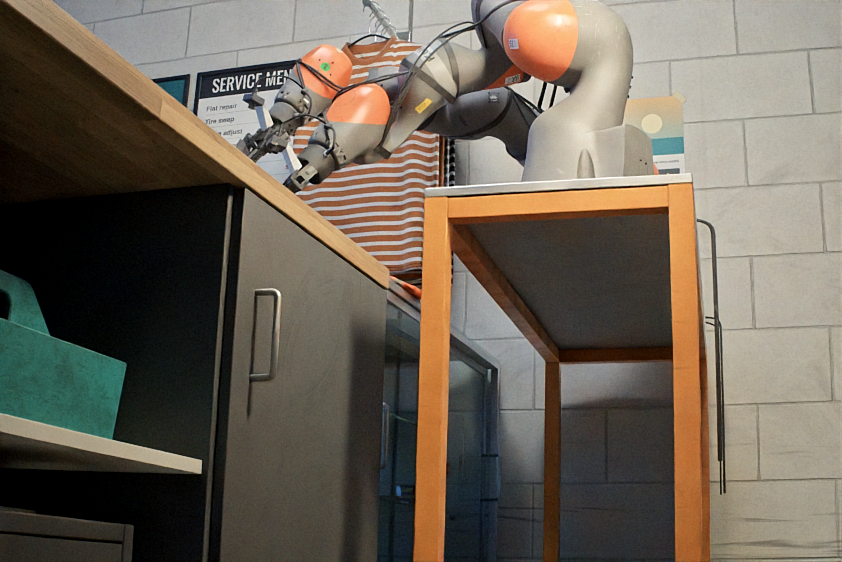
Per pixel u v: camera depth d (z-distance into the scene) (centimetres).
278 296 151.7
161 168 146.3
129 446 125.4
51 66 115.9
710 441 287.9
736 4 316.5
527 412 305.1
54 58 114.0
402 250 298.5
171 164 144.8
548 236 196.9
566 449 299.2
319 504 170.6
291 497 160.9
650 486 289.7
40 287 156.7
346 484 181.8
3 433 104.8
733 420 287.4
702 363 282.4
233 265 149.1
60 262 156.7
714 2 318.7
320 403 173.2
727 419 287.9
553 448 287.1
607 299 240.1
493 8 228.0
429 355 171.6
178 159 142.9
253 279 152.7
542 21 195.4
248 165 152.4
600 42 197.0
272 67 359.1
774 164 301.2
